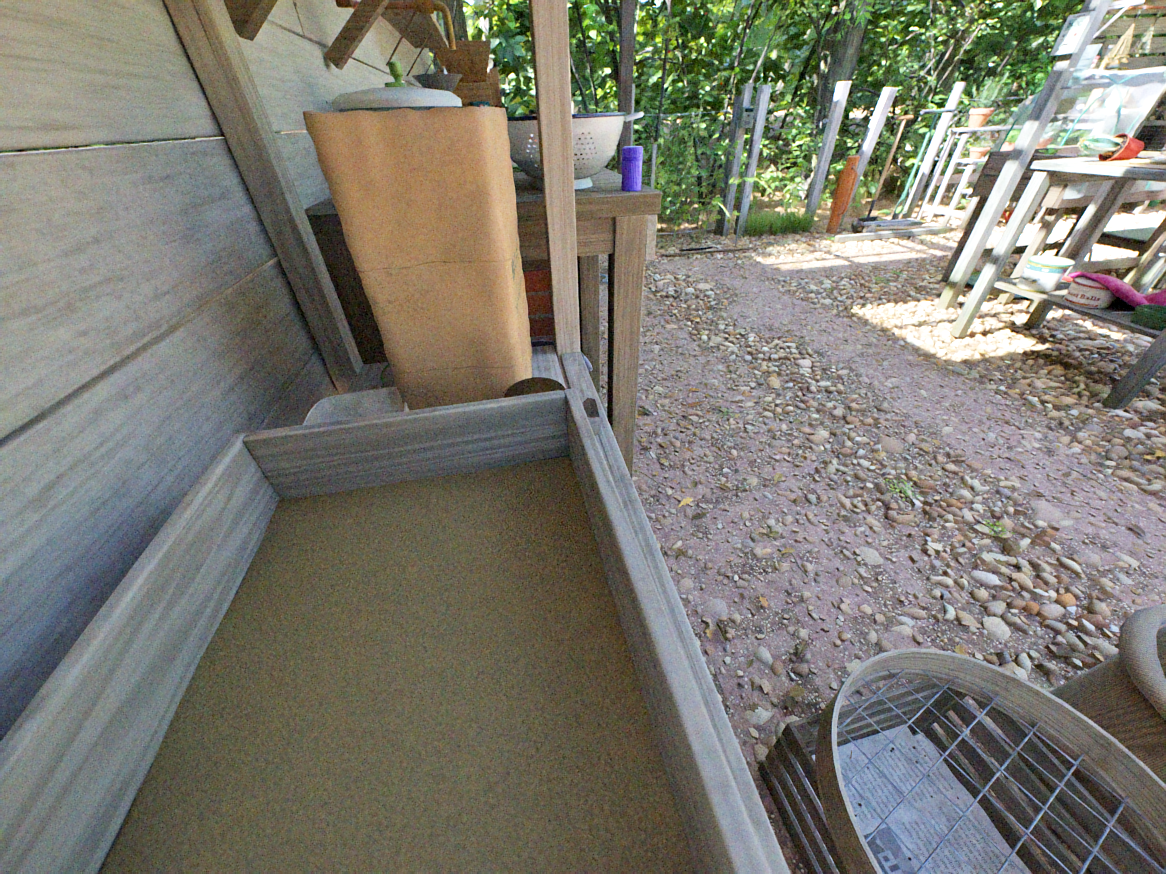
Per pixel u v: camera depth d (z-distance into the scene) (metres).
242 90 0.526
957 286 2.450
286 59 0.765
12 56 0.318
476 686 0.264
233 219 0.548
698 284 3.024
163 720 0.250
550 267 0.717
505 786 0.226
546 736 0.243
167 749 0.245
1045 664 0.933
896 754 0.805
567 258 0.708
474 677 0.268
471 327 0.477
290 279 0.657
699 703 0.188
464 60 2.491
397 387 0.517
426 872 0.202
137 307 0.391
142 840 0.215
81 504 0.321
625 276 0.847
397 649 0.284
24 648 0.276
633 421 1.068
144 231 0.410
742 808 0.160
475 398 0.532
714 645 0.994
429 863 0.204
